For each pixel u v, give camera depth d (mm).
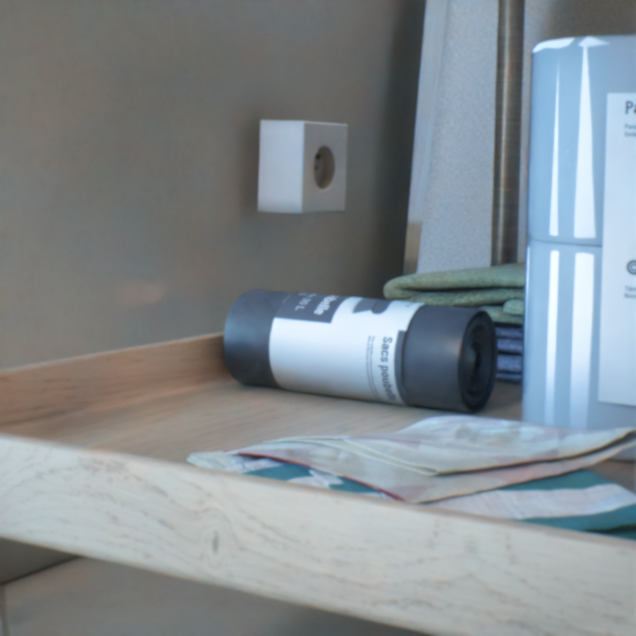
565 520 499
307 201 1184
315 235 1326
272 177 1191
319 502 446
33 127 977
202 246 1162
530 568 408
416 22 1504
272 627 892
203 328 1166
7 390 673
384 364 749
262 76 1236
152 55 1095
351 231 1388
